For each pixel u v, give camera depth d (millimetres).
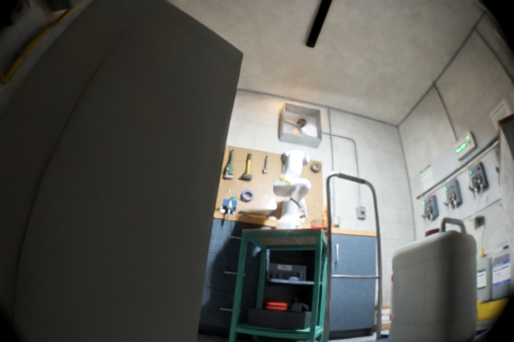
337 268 1827
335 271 1815
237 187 2666
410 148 3108
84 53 325
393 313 624
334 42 2470
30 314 180
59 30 935
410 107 3081
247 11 2276
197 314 342
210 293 1636
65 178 270
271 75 3039
